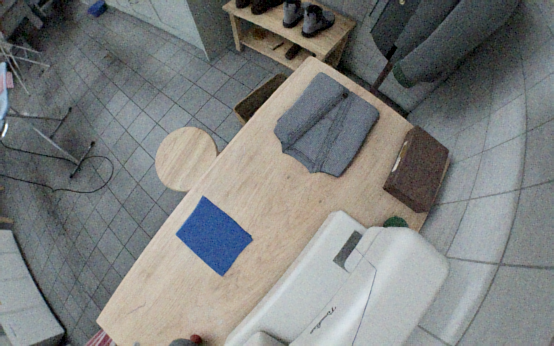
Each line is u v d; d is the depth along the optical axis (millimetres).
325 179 533
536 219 161
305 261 411
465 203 374
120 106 1482
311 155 540
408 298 194
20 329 604
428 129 860
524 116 263
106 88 1541
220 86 1477
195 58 1554
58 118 1508
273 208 520
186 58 1560
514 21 344
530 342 66
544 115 196
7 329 490
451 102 736
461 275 267
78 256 1204
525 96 270
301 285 397
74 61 1688
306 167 538
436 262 202
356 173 534
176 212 524
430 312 275
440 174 469
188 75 1515
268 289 474
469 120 525
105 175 1349
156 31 1674
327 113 537
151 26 1702
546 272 102
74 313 1083
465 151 478
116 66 1597
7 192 1349
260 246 499
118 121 1450
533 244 148
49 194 1328
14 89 1743
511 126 305
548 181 158
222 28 1380
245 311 461
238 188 534
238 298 470
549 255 109
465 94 627
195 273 486
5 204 1316
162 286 478
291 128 540
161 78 1523
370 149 548
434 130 784
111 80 1559
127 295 469
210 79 1496
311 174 537
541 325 66
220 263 489
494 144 354
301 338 234
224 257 493
